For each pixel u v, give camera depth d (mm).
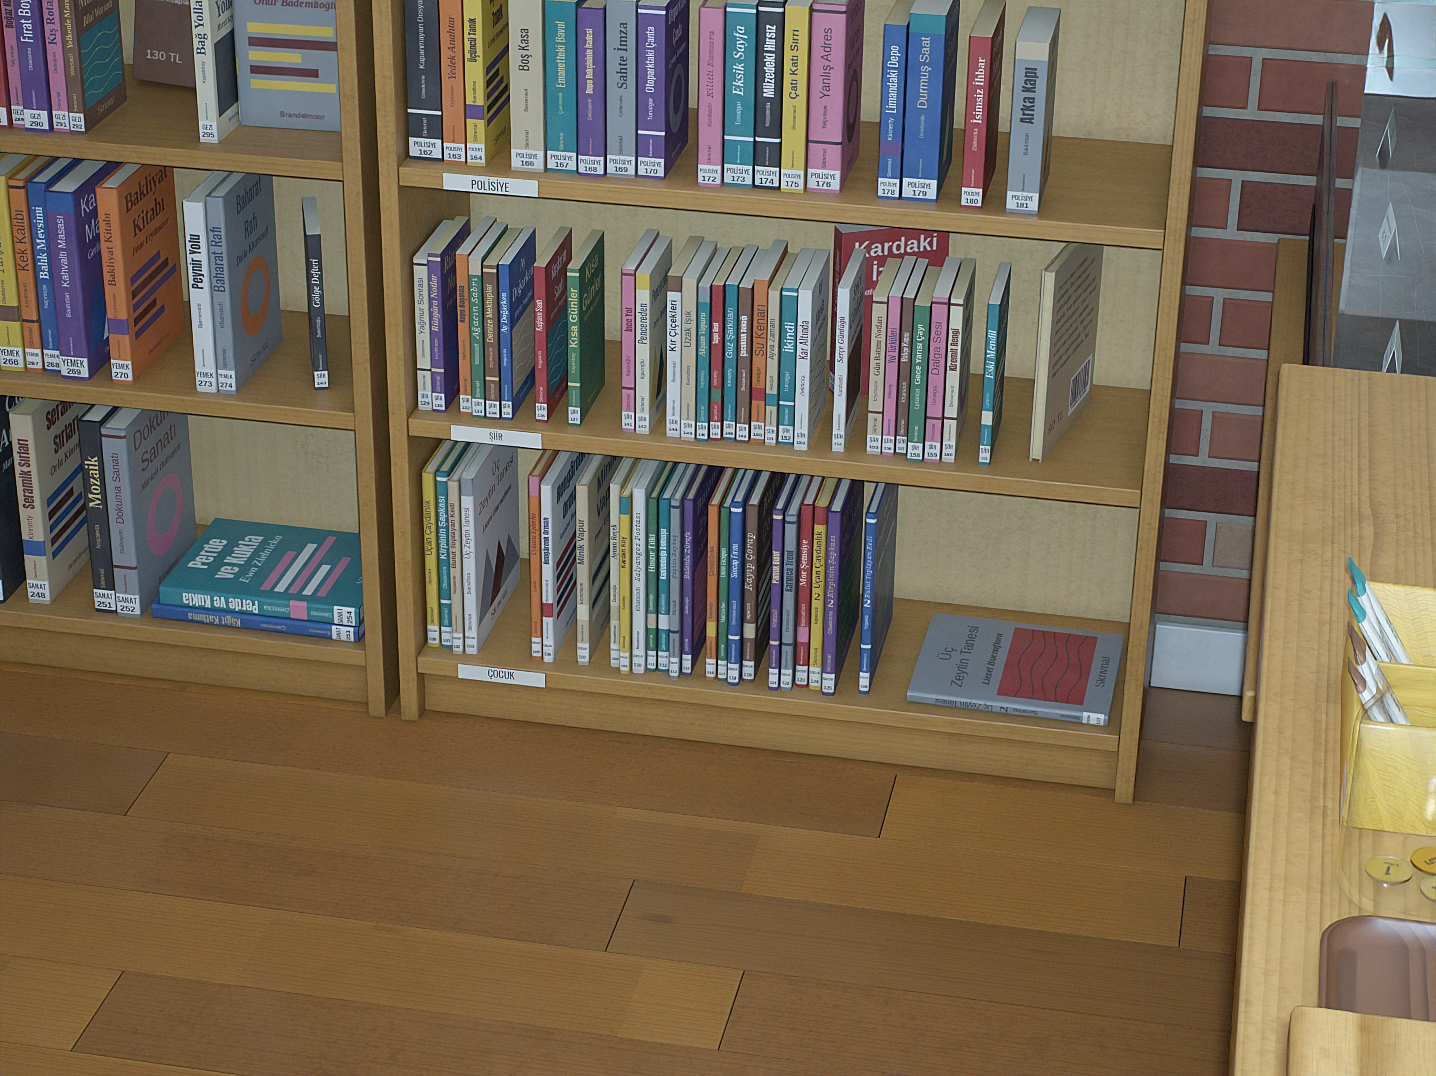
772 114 3140
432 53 3191
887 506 3442
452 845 3305
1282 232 3368
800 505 3373
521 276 3344
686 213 3495
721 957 3115
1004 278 3256
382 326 3378
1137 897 3229
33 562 3598
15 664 3666
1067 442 3335
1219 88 3306
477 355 3336
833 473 3290
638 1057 2956
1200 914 3201
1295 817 1666
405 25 3183
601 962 3104
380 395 3398
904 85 3100
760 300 3245
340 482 3759
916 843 3322
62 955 3102
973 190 3125
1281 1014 1496
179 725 3537
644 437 3331
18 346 3462
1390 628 1762
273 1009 3020
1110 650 3520
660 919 3178
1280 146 3323
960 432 3325
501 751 3492
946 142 3191
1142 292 3423
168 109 3397
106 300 3402
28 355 3467
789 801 3400
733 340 3270
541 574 3465
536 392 3348
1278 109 3304
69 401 3450
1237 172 3350
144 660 3629
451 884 3234
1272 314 3146
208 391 3428
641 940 3141
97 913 3173
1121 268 3415
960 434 3328
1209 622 3615
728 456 3307
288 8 3273
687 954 3119
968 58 3339
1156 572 3396
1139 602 3282
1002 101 3353
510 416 3365
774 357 3266
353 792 3404
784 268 3291
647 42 3136
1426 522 2012
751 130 3154
